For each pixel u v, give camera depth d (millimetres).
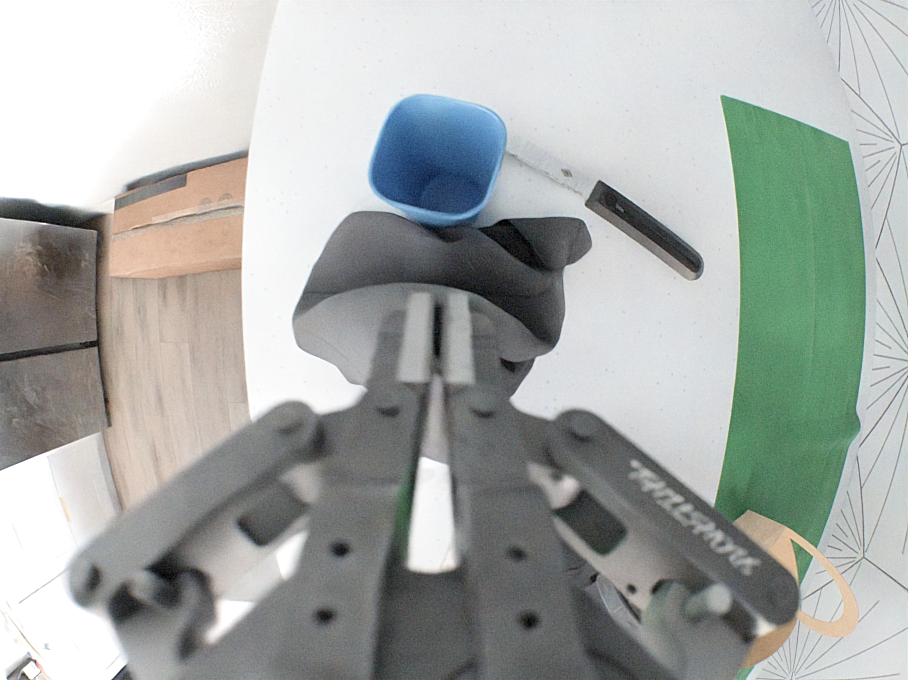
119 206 931
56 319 930
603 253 266
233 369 1242
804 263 256
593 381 276
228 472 53
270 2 380
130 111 553
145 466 1317
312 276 265
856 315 256
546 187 263
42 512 801
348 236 242
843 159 238
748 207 254
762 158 248
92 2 210
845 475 275
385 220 222
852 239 248
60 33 223
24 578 582
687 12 235
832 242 251
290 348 283
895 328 224
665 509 52
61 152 578
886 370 237
